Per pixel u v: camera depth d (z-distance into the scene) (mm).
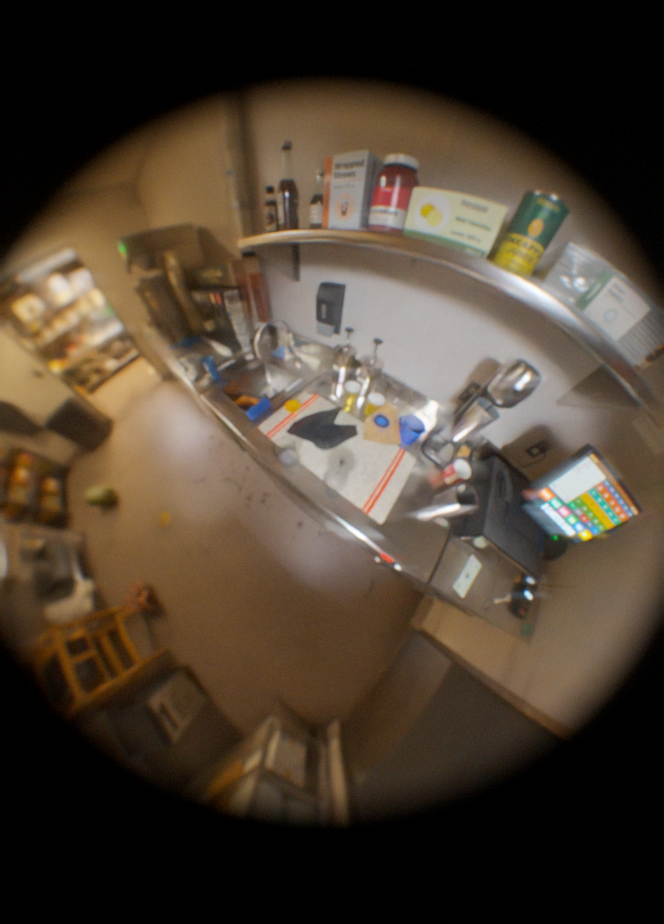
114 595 762
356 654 844
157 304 768
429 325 523
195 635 789
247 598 1011
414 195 156
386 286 504
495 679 270
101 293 789
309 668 775
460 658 467
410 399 802
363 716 503
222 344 937
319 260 546
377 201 203
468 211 133
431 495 595
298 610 1006
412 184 149
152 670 537
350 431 707
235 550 1186
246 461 1587
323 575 1154
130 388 2110
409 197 176
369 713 504
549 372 320
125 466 1408
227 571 1094
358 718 504
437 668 526
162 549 1082
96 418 1373
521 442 537
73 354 1475
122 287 935
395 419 762
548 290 137
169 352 1048
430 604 956
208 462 1547
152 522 1178
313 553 1235
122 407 1872
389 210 210
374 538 512
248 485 1471
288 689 670
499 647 367
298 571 1157
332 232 270
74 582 568
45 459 883
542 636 255
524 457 559
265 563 1164
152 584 914
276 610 991
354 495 578
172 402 1941
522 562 361
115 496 1220
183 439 1656
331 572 1169
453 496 459
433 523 541
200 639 781
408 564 471
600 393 181
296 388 831
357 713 544
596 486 194
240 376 871
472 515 522
